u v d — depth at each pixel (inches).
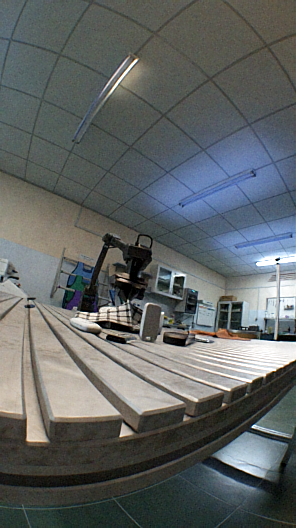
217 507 13.12
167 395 3.49
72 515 9.15
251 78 35.28
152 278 160.69
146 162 85.70
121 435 2.30
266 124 50.44
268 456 26.58
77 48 30.95
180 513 12.61
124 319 19.53
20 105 51.07
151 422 2.58
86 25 22.50
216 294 229.03
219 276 237.94
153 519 11.18
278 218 103.84
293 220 100.60
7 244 99.05
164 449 3.06
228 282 242.95
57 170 96.95
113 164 89.62
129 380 4.13
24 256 105.75
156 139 71.03
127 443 2.24
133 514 12.10
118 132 69.37
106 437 2.08
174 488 19.65
